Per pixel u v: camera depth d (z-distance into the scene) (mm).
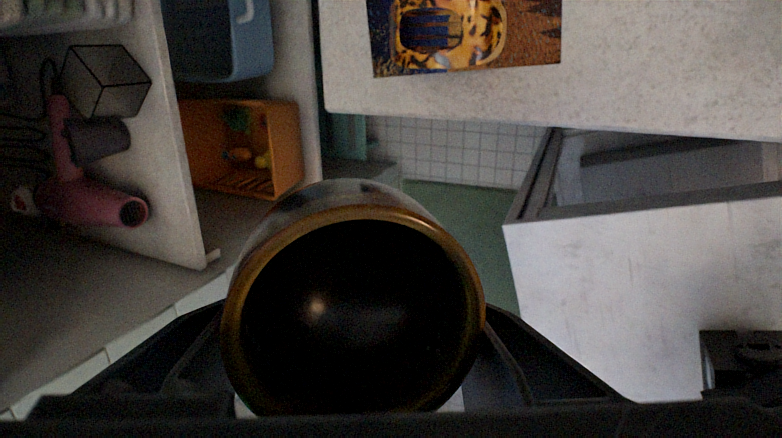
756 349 418
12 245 826
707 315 448
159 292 664
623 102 338
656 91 326
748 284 422
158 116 628
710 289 439
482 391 94
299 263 121
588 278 490
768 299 419
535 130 1174
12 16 454
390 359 120
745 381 385
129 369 87
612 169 896
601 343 509
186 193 665
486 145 1246
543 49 349
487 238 1335
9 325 583
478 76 379
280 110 900
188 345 100
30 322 590
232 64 969
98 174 743
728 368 397
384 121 1357
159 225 716
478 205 1311
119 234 778
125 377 86
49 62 698
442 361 104
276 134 896
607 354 511
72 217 678
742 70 300
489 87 378
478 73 378
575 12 331
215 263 754
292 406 96
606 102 343
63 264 751
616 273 475
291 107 938
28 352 530
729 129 314
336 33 422
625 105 338
